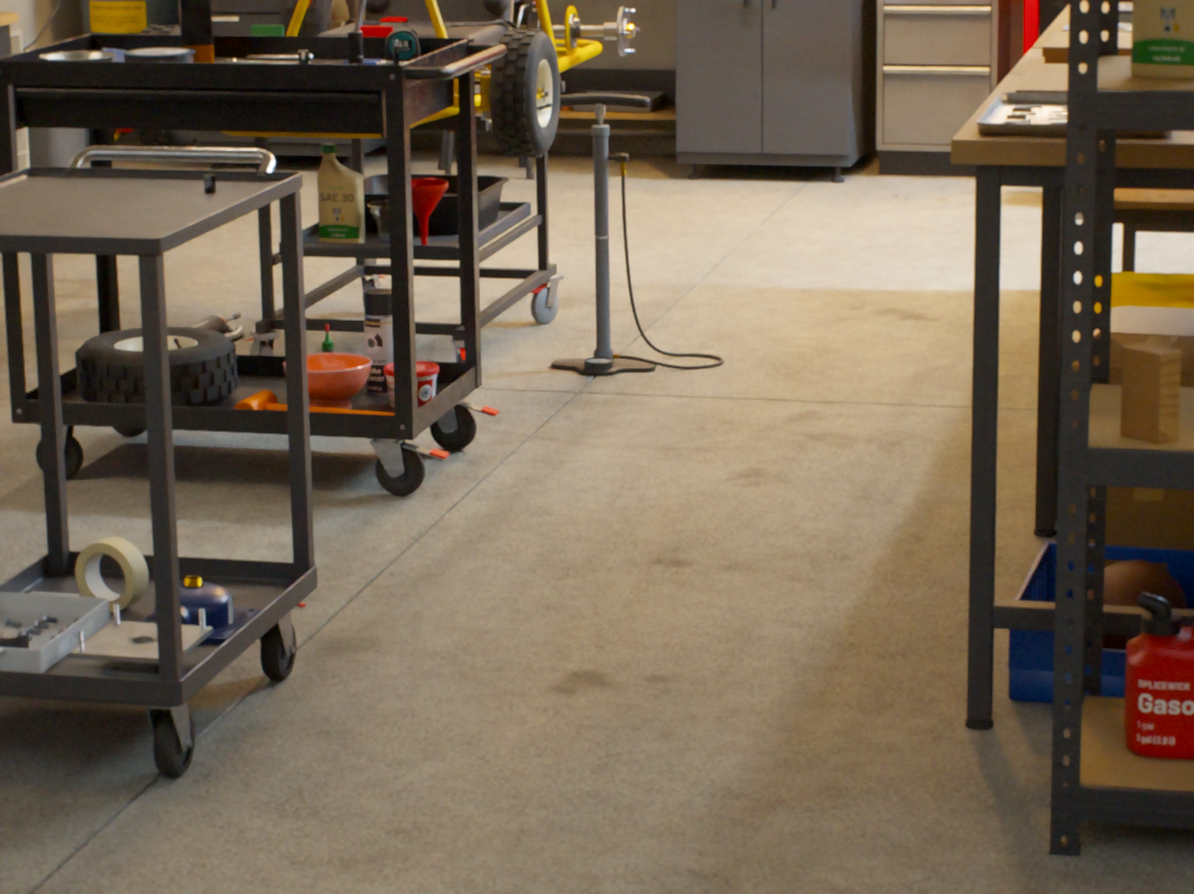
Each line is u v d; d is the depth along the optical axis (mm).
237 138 10213
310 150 10183
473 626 5081
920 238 8764
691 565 5426
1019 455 6193
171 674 4236
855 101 9808
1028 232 8838
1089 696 4367
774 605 5175
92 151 4783
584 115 10254
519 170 10195
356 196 6979
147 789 4326
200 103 5818
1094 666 4364
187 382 6076
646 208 9369
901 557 5458
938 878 3953
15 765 4434
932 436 6366
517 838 4116
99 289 6449
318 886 3957
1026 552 5478
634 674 4814
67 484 6070
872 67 10155
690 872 3986
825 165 9783
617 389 6854
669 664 4862
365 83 5704
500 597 5246
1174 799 3975
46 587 4825
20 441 6440
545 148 6579
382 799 4272
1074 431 3889
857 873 3974
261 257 6931
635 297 7937
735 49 9742
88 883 3978
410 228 5773
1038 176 4315
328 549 5566
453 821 4183
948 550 5499
